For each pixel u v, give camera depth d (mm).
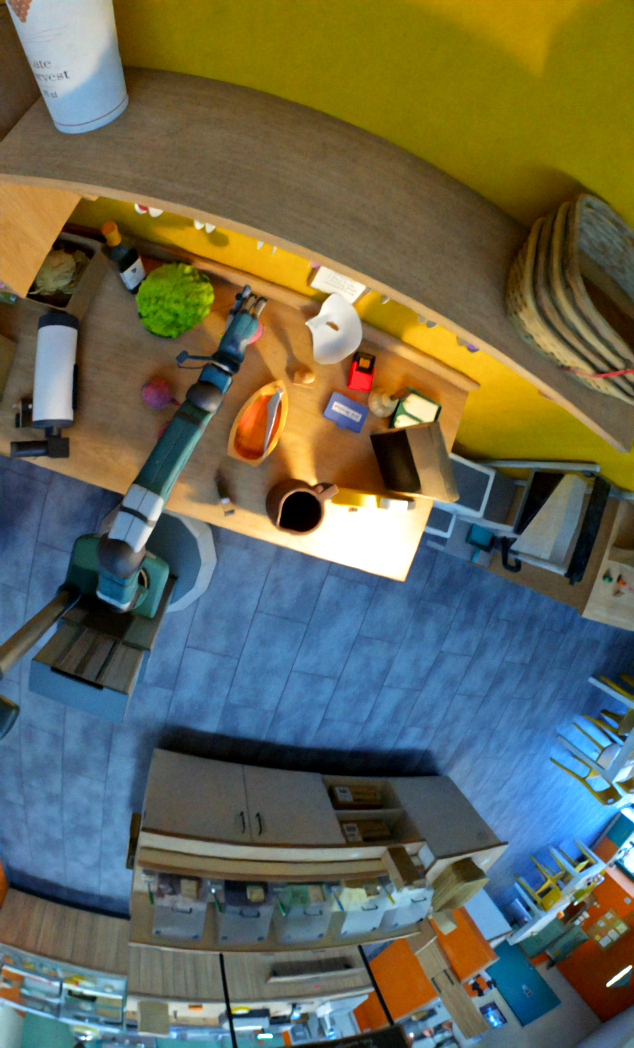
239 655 1925
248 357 887
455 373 969
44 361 672
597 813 3662
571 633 2600
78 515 1620
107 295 768
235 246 693
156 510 656
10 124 216
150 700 1831
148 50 204
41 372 676
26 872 1711
